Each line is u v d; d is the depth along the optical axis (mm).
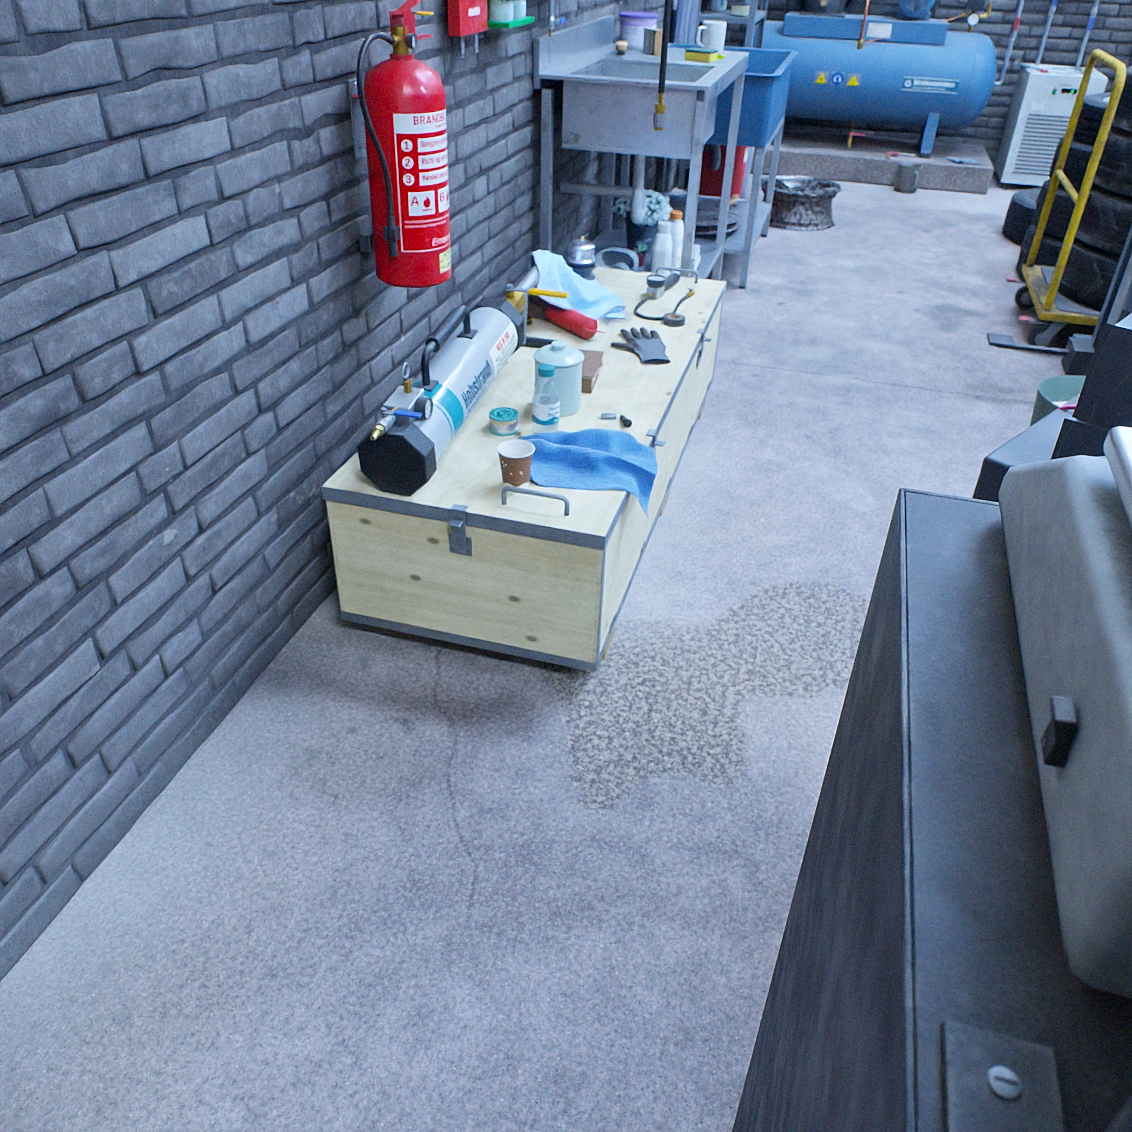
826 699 1874
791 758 1739
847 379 3201
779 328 3585
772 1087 627
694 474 2620
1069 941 276
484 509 1721
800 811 1635
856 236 4681
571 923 1440
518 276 2980
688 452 2727
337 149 1800
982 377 3249
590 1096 1230
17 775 1292
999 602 448
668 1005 1336
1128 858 250
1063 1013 278
